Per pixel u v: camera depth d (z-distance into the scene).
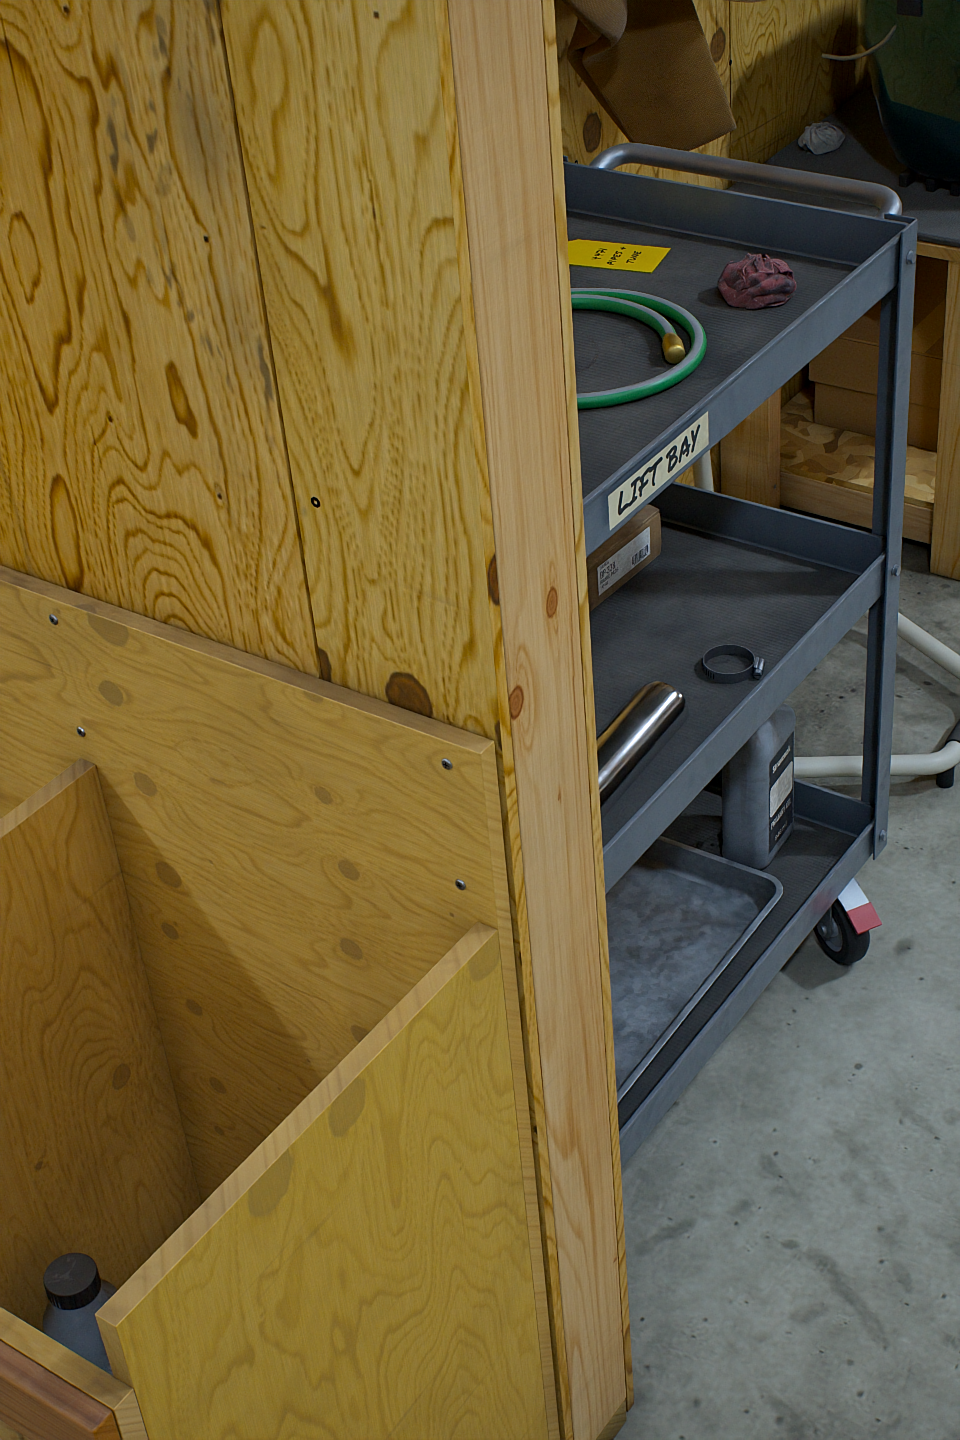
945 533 3.091
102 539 1.538
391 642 1.405
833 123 3.197
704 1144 2.263
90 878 1.713
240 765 1.555
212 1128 1.900
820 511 3.256
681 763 1.998
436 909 1.507
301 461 1.359
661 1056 2.194
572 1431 1.875
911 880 2.585
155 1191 1.926
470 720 1.400
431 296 1.212
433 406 1.260
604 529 1.654
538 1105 1.610
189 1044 1.839
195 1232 1.273
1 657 1.673
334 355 1.287
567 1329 1.792
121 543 1.526
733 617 2.195
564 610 1.411
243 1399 1.370
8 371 1.494
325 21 1.148
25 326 1.454
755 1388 2.006
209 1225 1.276
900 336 2.029
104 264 1.369
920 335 3.203
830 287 2.003
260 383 1.341
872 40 2.802
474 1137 1.542
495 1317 1.669
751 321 1.956
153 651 1.542
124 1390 1.254
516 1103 1.585
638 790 1.969
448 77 1.128
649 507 2.278
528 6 1.170
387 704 1.435
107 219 1.343
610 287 2.043
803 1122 2.277
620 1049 2.203
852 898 2.404
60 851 1.671
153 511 1.482
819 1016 2.406
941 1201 2.173
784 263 1.975
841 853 2.437
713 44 2.880
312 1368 1.437
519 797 1.437
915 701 2.887
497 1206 1.610
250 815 1.584
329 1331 1.442
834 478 3.206
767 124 3.082
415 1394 1.586
